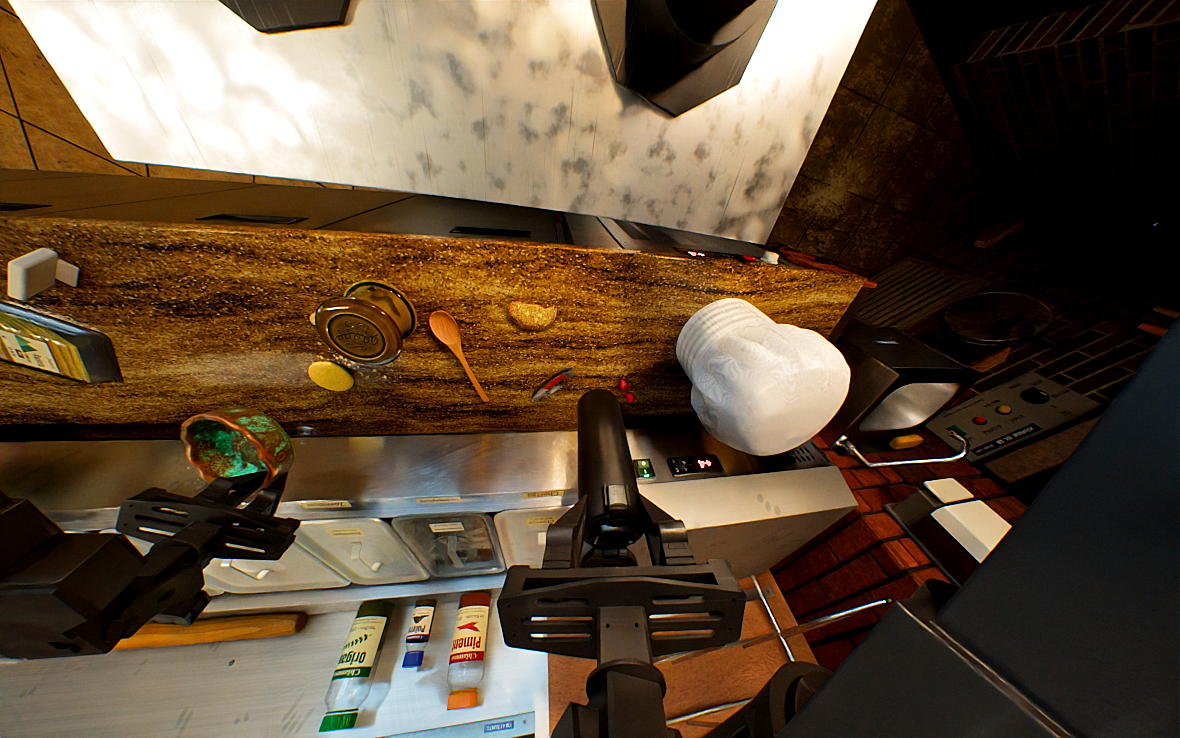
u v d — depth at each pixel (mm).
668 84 323
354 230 505
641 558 555
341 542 501
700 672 656
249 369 496
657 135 360
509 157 354
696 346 527
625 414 721
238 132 297
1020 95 932
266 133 302
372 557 565
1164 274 900
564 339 558
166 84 265
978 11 896
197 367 478
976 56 930
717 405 432
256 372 502
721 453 612
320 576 585
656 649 168
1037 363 973
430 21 271
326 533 475
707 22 246
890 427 751
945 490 539
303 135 308
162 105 273
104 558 171
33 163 818
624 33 291
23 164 815
